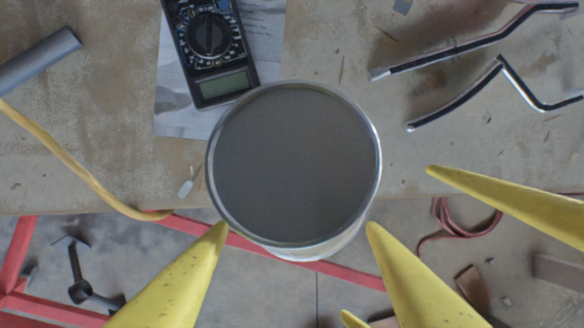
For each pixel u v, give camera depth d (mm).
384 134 464
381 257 154
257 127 179
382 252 155
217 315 1415
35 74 393
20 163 407
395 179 470
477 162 485
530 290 1604
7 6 395
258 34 434
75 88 410
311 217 165
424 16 462
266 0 432
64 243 1257
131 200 426
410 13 459
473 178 191
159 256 1370
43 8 400
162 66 421
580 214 171
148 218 441
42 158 410
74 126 412
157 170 428
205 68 402
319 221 164
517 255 1584
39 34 401
